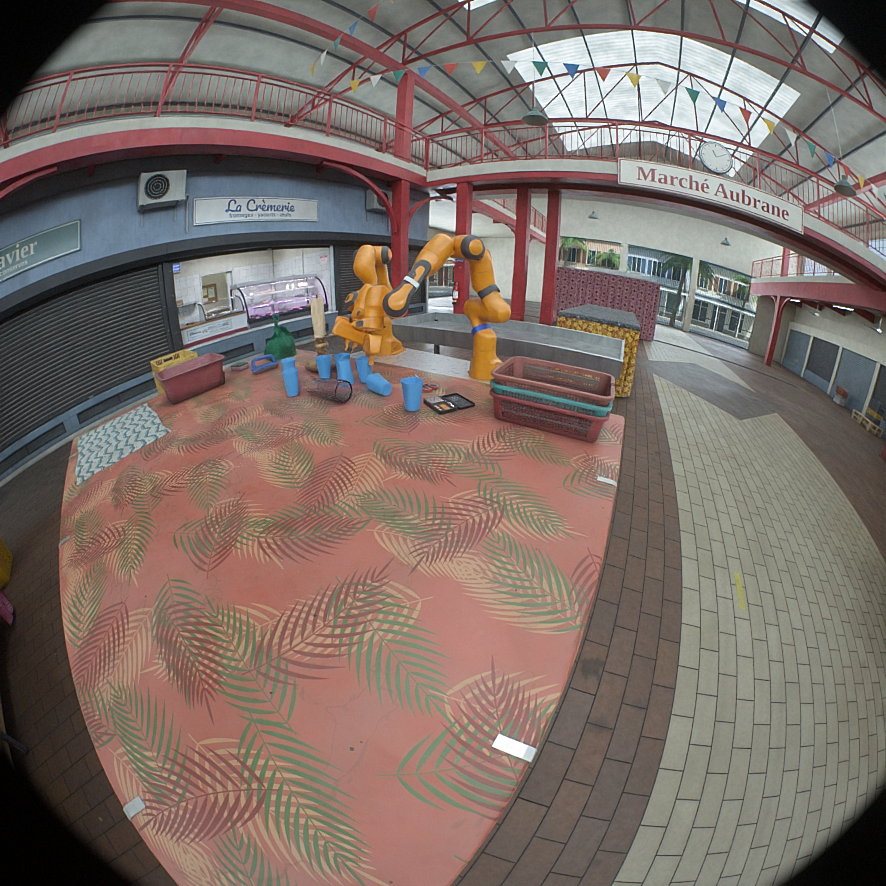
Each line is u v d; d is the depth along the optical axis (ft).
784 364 35.460
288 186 14.425
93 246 5.926
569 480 2.293
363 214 20.731
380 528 1.817
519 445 2.741
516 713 0.898
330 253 19.841
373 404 3.450
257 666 0.952
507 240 57.206
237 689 0.825
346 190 18.372
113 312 8.444
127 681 0.592
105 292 7.647
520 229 22.097
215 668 0.874
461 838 0.436
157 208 8.184
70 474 1.738
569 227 49.999
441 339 7.996
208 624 1.058
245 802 0.395
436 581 1.500
